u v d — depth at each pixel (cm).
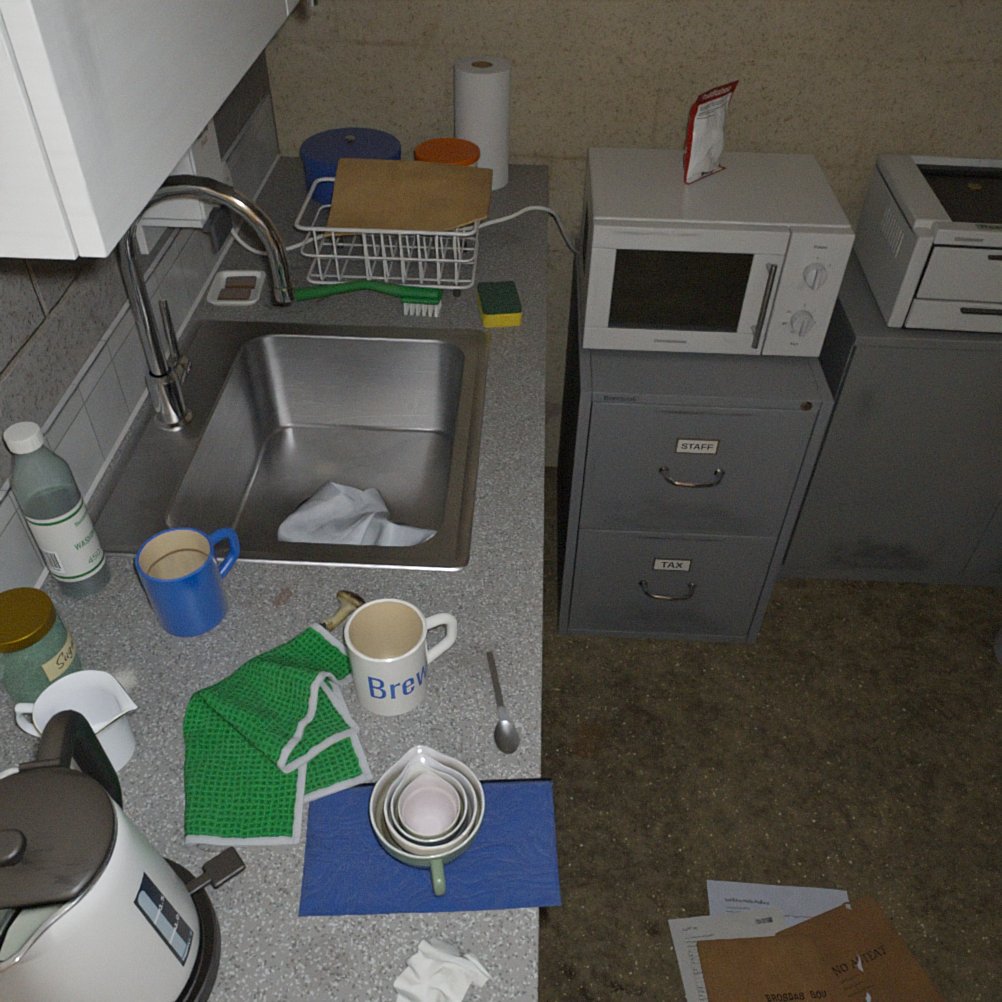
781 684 208.1
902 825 183.2
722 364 176.7
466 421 130.7
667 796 187.1
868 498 209.2
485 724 93.8
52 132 52.3
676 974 161.7
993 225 167.7
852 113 192.9
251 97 182.1
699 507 187.7
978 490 206.1
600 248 163.2
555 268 220.5
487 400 134.9
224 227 135.4
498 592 107.1
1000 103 190.2
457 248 165.4
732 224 161.3
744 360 177.8
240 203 106.3
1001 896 172.9
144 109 62.2
